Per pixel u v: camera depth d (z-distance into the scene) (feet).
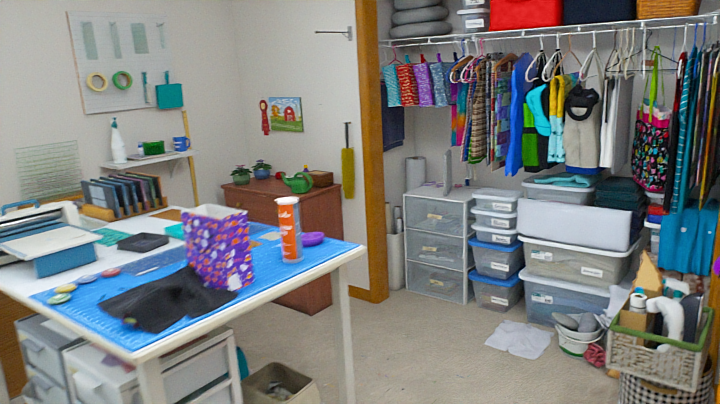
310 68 11.461
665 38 9.423
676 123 7.934
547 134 9.166
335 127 11.414
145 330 4.598
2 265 6.495
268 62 12.195
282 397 7.122
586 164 8.993
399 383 8.891
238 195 11.854
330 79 11.193
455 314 11.159
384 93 11.554
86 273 6.086
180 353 5.141
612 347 6.680
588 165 8.988
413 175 12.585
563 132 9.043
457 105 10.316
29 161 9.301
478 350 9.756
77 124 10.100
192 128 12.053
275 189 11.425
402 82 10.782
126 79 10.665
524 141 9.602
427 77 10.406
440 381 8.886
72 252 6.214
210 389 5.492
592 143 8.809
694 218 8.668
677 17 8.137
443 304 11.638
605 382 8.626
